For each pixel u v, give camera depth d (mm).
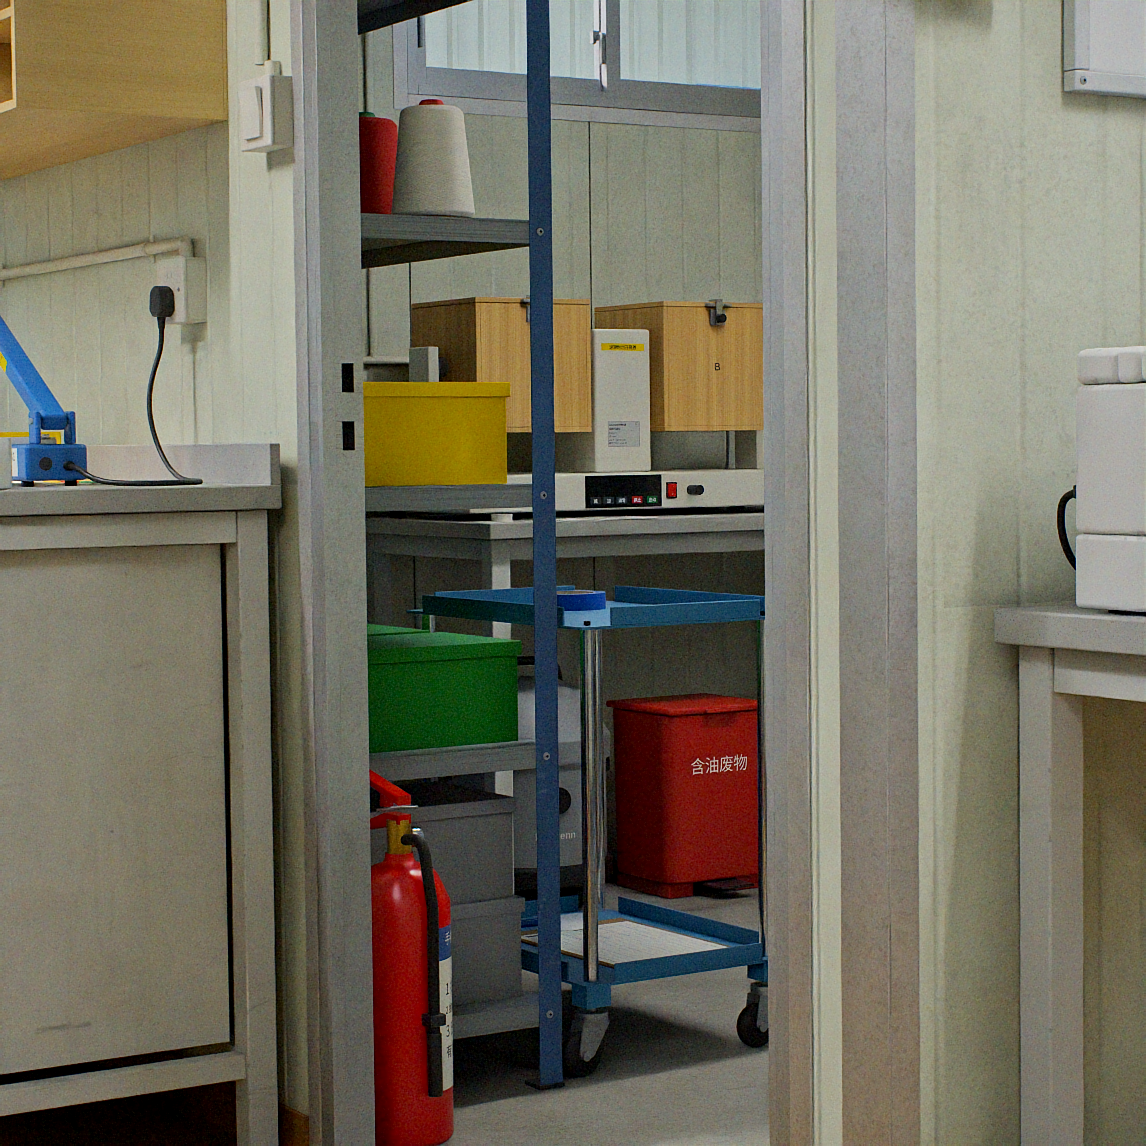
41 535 3014
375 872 3303
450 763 3499
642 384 5093
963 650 2244
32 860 3063
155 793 3143
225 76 3283
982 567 2252
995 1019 2279
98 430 3703
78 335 3755
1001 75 2243
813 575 2283
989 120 2237
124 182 3587
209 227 3351
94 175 3680
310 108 3087
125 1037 3134
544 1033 3589
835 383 2246
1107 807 2341
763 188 2323
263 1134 3190
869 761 2220
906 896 2217
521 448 5393
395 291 5223
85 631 3087
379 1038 3284
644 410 5097
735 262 5663
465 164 3561
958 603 2239
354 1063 3161
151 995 3150
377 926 3277
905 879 2215
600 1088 3594
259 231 3223
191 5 3255
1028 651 2226
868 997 2234
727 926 3949
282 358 3180
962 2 2217
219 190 3320
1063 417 2295
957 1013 2256
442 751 3508
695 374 5137
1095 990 2341
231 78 3276
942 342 2219
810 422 2278
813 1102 2312
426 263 5258
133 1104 3536
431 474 3529
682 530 4926
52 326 3844
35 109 3161
